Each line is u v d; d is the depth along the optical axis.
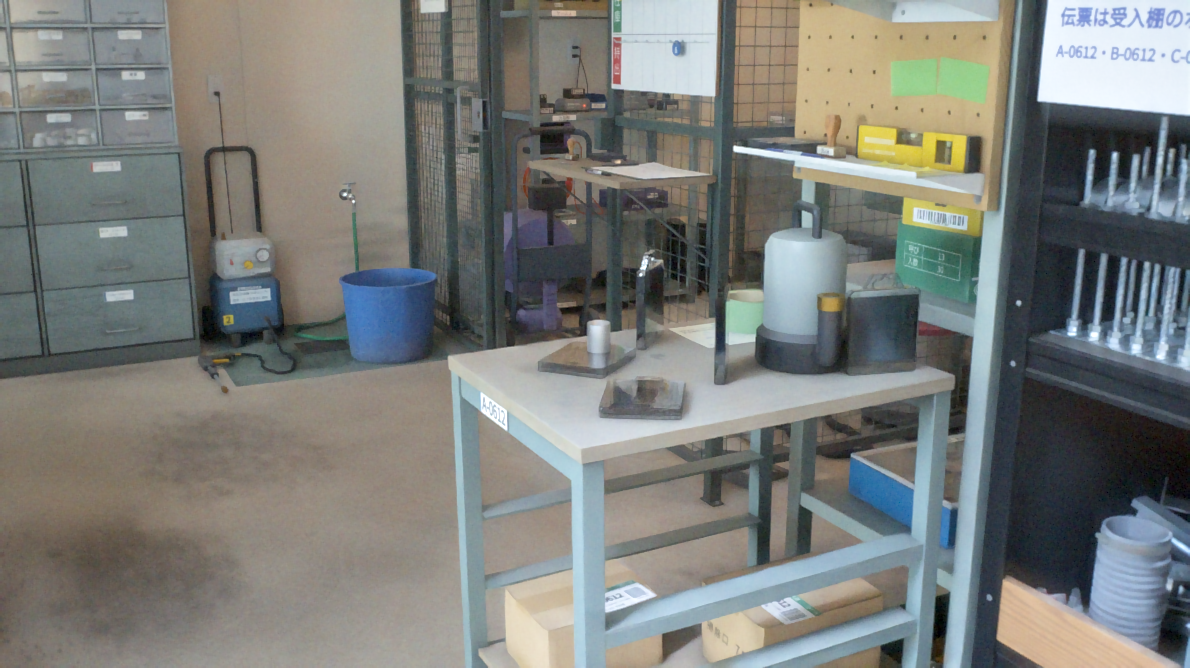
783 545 3.006
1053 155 1.485
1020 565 1.641
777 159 1.865
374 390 4.329
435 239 5.072
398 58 5.276
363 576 2.824
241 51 4.948
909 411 3.769
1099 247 1.400
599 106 5.569
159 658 2.439
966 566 1.667
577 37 5.668
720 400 1.477
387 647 2.492
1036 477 1.614
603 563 1.369
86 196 4.459
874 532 1.855
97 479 3.437
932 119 1.594
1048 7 1.420
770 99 6.284
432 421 3.979
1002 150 1.519
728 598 1.476
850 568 1.568
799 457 2.010
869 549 1.609
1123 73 1.333
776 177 6.420
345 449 3.703
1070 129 1.489
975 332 1.600
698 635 1.825
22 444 3.732
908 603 1.672
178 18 4.800
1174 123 1.584
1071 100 1.405
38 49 4.439
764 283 1.622
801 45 1.836
